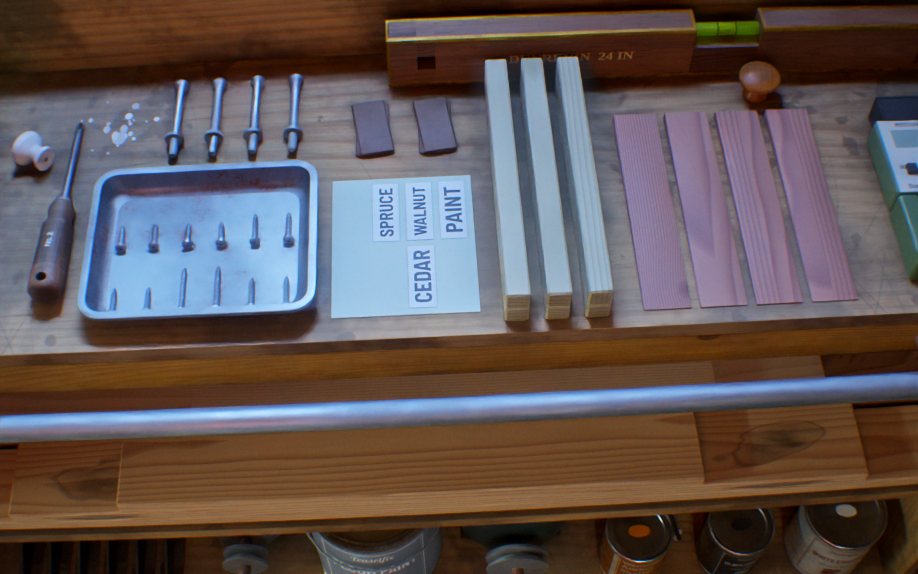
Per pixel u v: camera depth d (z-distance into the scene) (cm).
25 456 122.8
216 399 122.4
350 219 97.5
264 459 120.7
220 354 91.8
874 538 145.9
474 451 121.1
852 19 102.6
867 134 102.6
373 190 99.1
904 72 106.9
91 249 93.0
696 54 104.2
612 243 96.1
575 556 157.4
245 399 122.4
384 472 119.8
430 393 122.8
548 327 91.6
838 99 105.0
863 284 93.7
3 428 90.1
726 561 150.0
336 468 120.1
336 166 100.7
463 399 91.6
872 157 100.4
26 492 120.5
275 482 119.2
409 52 102.3
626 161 100.1
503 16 102.6
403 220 97.4
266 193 98.6
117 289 93.3
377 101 104.0
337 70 107.0
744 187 98.7
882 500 148.5
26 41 104.0
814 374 125.9
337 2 102.6
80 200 98.9
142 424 90.4
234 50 106.8
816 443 123.4
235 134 102.8
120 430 90.4
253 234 95.5
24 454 123.0
